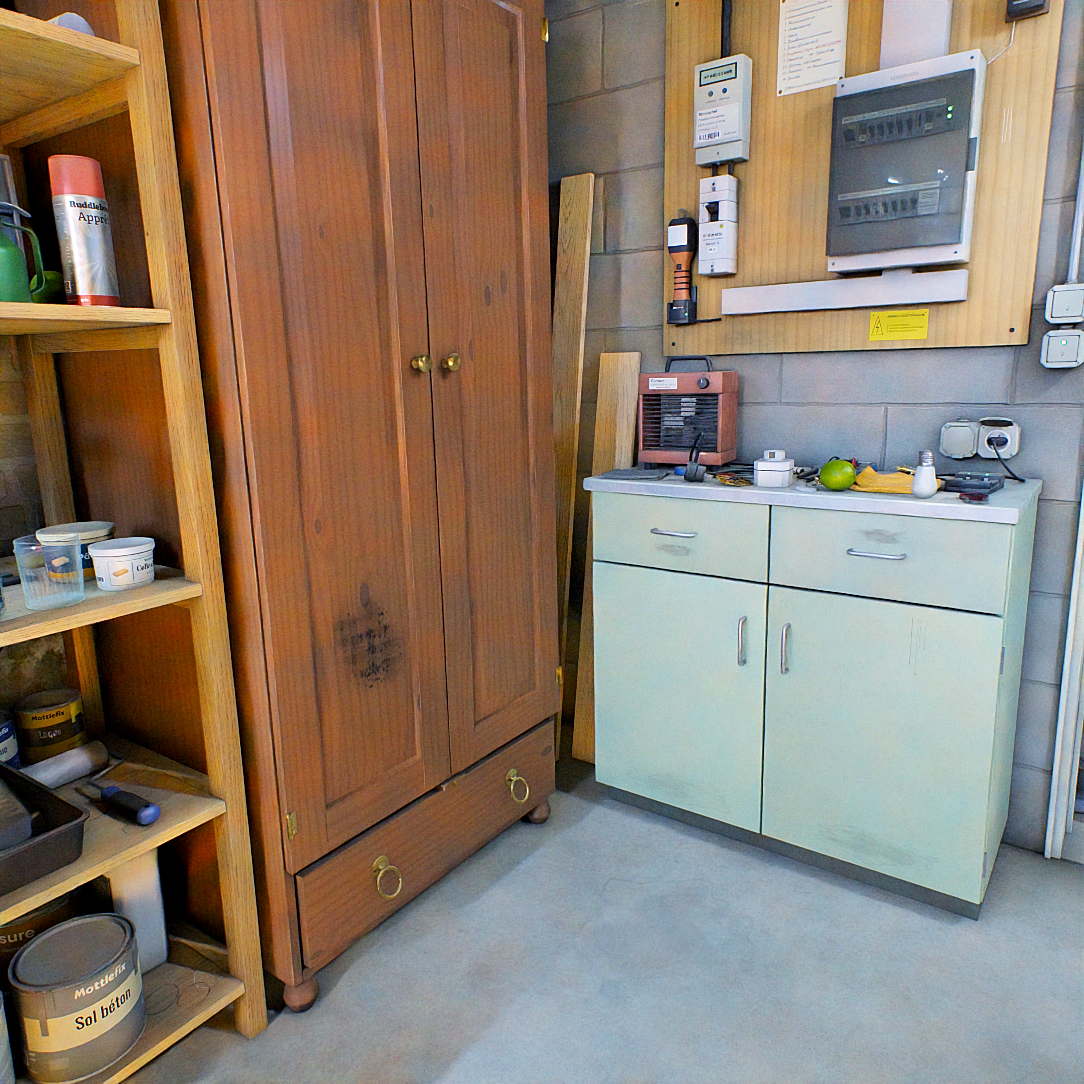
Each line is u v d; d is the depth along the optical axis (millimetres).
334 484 1366
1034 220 1662
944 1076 1315
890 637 1604
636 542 1898
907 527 1549
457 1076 1332
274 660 1302
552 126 2271
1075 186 1629
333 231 1315
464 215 1559
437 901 1761
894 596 1586
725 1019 1432
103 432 1470
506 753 1843
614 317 2264
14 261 1059
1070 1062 1338
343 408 1366
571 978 1533
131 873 1375
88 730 1578
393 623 1510
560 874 1842
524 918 1700
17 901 1093
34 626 1068
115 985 1233
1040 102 1624
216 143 1154
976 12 1658
